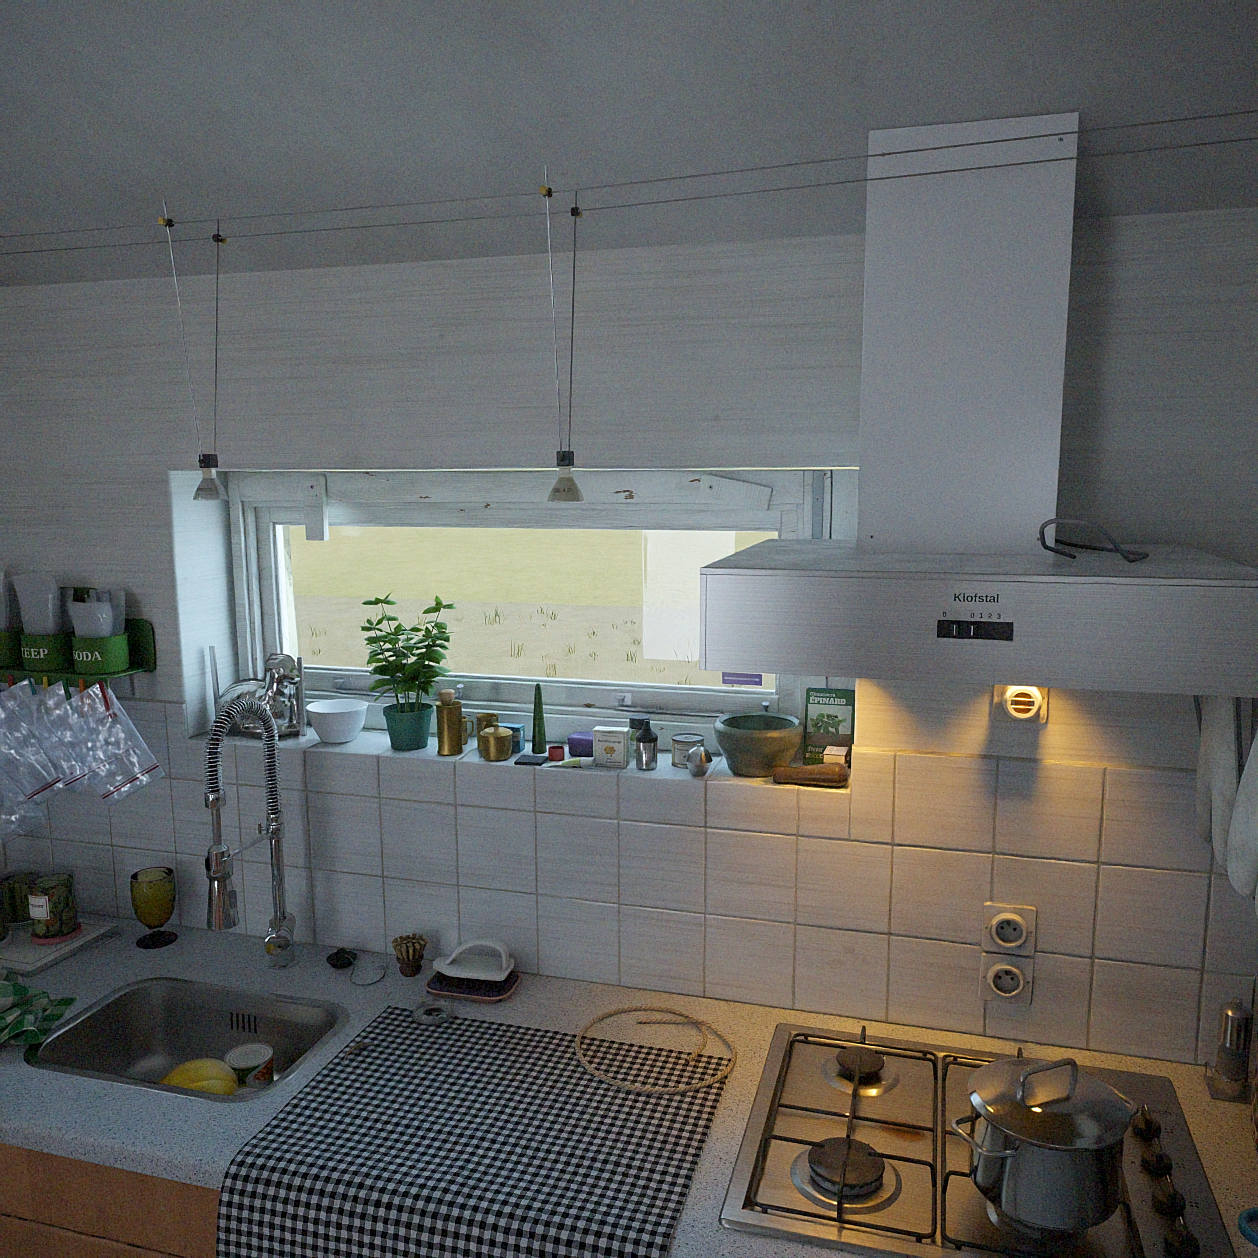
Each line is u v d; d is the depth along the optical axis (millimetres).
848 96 1305
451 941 1976
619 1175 1382
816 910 1769
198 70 1361
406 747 1986
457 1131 1472
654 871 1841
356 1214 1345
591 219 1628
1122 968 1646
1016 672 1145
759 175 1480
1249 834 1188
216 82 1382
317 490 2085
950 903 1705
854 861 1739
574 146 1450
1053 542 1372
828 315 1633
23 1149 1557
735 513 1916
